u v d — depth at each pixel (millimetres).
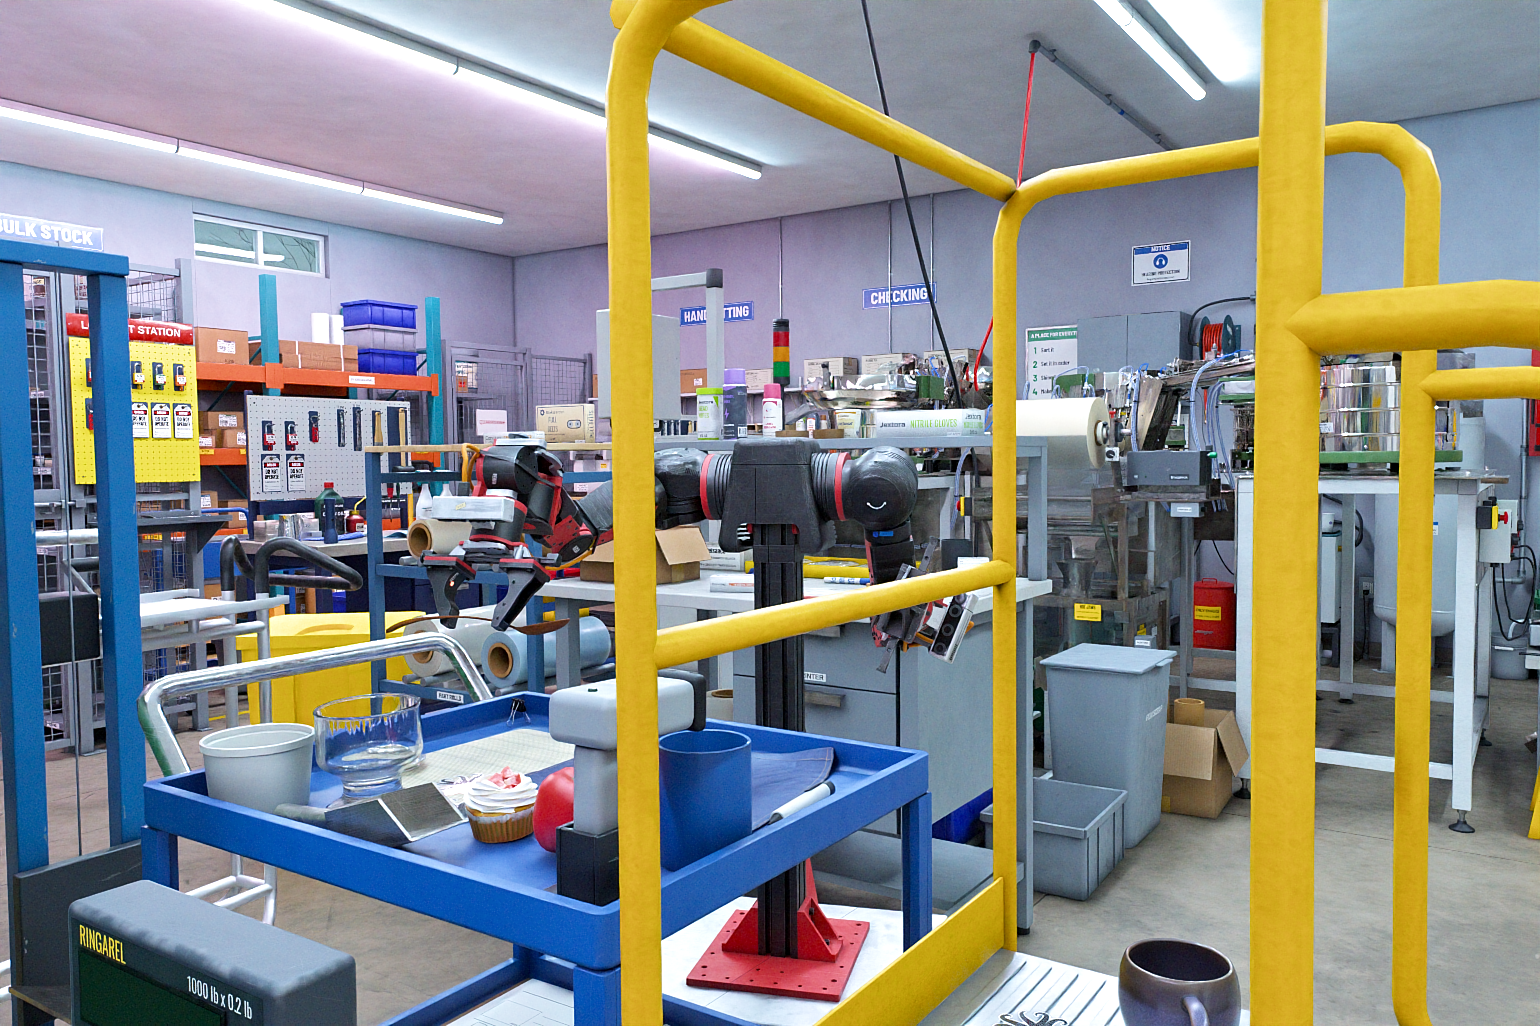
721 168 7281
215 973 616
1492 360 6253
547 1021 1393
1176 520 5012
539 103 5686
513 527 1305
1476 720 4300
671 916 832
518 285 10389
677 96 5823
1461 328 434
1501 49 5325
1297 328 464
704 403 3195
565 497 1474
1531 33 5130
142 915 684
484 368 10156
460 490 1275
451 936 2925
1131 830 3505
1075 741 3564
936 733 2530
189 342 5116
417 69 5394
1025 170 7426
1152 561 4655
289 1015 592
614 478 676
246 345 7248
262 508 4609
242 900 2492
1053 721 3600
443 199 8084
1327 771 4345
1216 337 6751
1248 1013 1025
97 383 1727
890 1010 959
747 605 2542
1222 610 6818
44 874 1641
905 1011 982
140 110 6009
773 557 1643
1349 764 3833
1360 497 6641
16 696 1628
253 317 8347
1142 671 3425
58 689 5367
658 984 692
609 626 8200
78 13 4718
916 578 987
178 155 6889
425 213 8540
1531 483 6183
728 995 1580
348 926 2998
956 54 5260
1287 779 475
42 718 1657
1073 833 3095
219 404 8148
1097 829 3192
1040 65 5425
